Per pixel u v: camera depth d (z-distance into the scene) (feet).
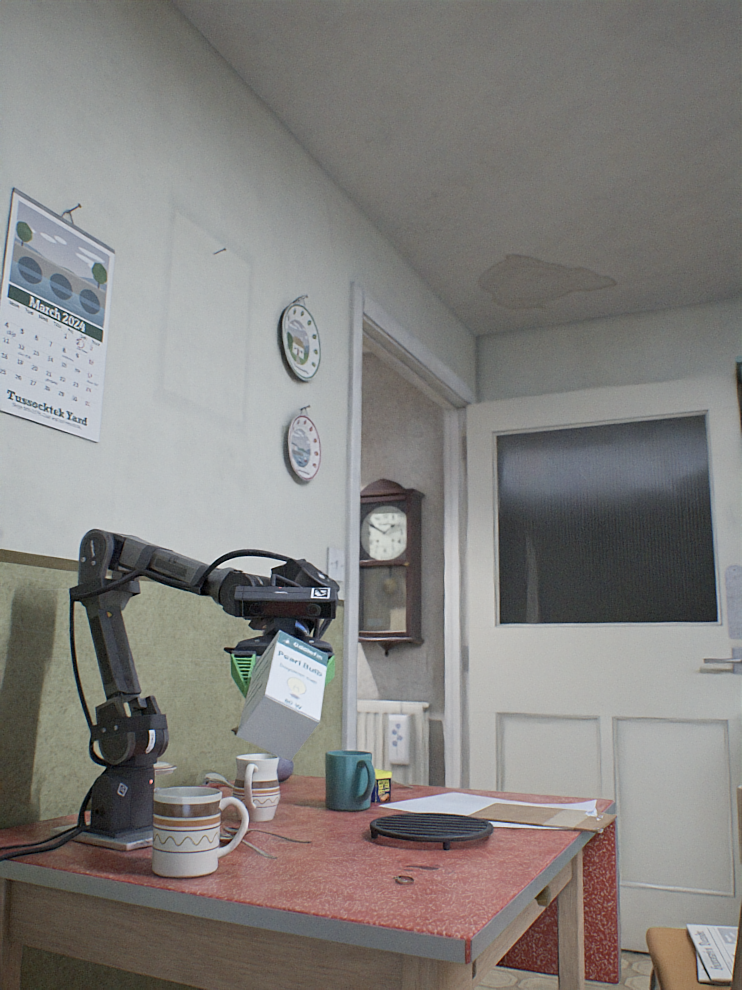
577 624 10.069
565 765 9.831
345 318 7.965
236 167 6.369
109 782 3.701
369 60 6.326
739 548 9.394
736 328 10.324
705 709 9.245
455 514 11.072
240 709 5.920
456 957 2.487
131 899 3.023
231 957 3.035
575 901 4.673
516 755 10.100
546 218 8.627
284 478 6.714
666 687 9.466
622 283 10.104
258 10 5.820
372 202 8.379
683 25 5.871
